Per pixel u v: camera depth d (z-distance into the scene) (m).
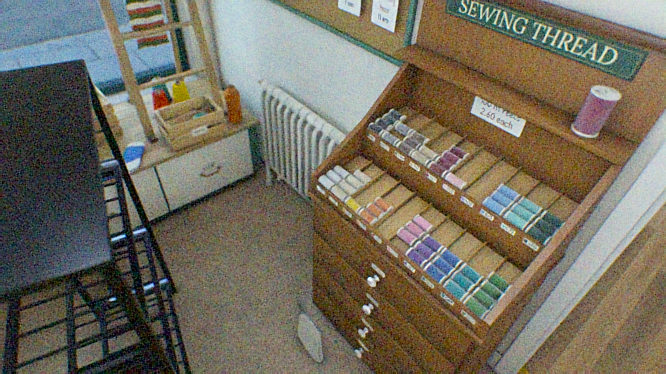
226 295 1.964
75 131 0.901
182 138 2.043
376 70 1.540
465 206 1.150
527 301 1.347
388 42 1.416
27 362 0.884
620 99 0.930
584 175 1.070
